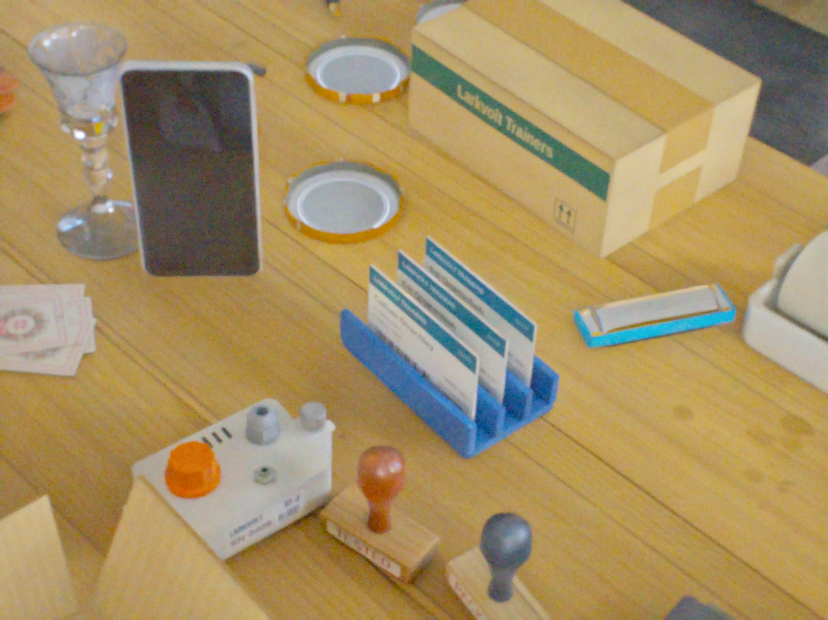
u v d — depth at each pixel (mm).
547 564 785
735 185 1042
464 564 761
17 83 1067
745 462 846
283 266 959
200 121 862
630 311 908
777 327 887
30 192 1007
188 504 762
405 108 1099
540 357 904
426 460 837
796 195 1036
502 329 854
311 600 762
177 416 856
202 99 851
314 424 798
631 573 783
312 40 1164
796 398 886
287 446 795
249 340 906
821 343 871
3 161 1031
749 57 2812
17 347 889
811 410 879
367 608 760
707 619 745
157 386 873
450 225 997
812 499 827
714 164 1012
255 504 764
